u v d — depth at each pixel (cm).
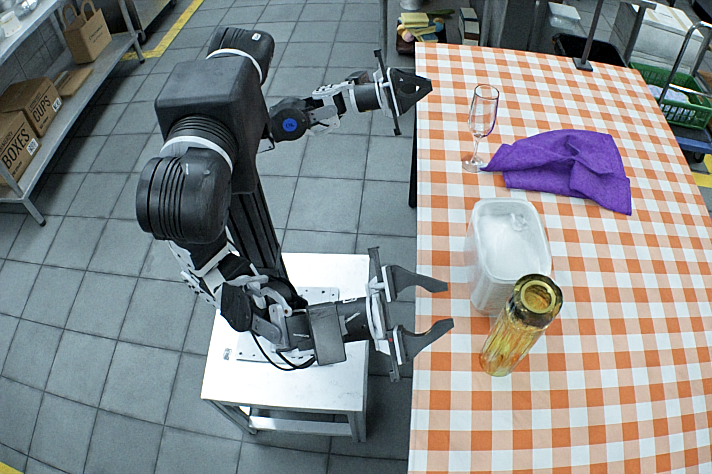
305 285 126.4
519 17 181.4
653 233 93.3
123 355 164.3
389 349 58.2
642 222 95.2
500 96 121.5
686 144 199.7
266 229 83.9
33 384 155.4
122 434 145.6
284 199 205.9
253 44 66.8
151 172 49.6
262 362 113.9
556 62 132.4
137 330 170.6
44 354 163.6
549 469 66.7
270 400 108.0
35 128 203.8
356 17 300.5
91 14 248.0
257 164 219.3
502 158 104.1
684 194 99.8
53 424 145.9
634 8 200.6
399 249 188.4
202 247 59.3
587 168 99.5
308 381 110.7
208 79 56.1
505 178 102.4
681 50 157.2
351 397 108.0
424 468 68.9
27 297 180.0
